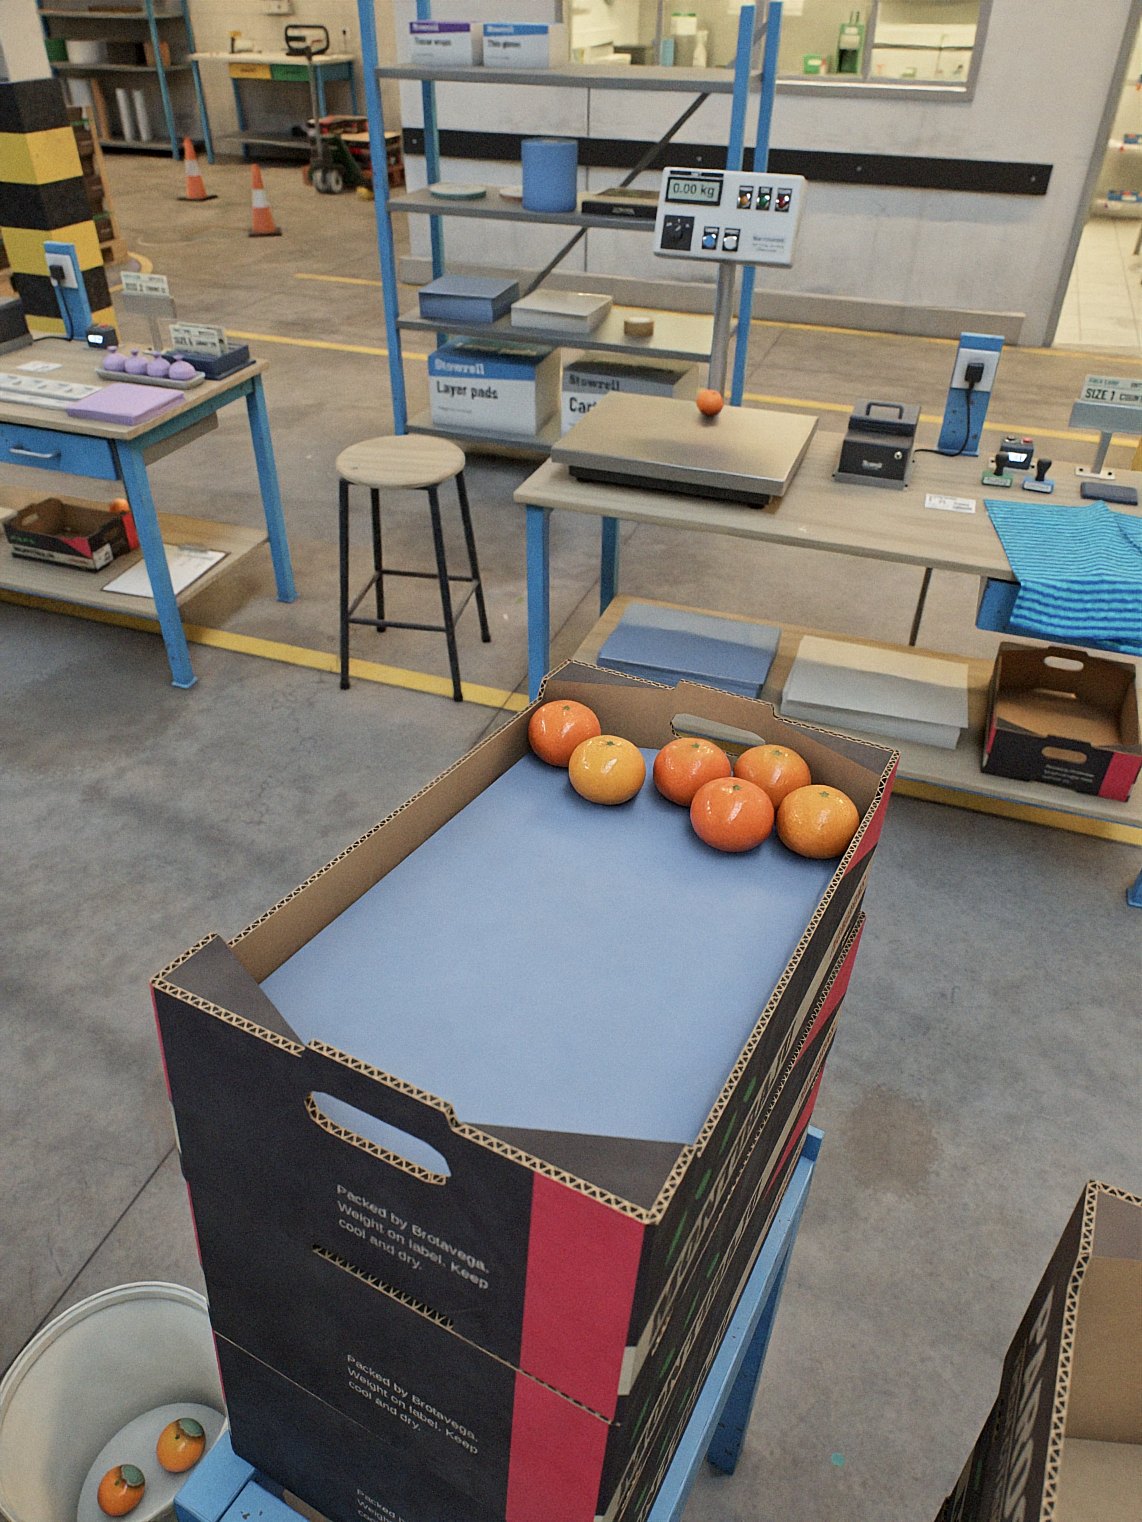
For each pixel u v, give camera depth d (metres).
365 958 0.694
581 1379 0.551
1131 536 2.129
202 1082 0.600
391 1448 0.691
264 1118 0.585
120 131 11.460
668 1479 0.831
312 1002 0.656
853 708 2.459
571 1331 0.536
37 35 4.832
